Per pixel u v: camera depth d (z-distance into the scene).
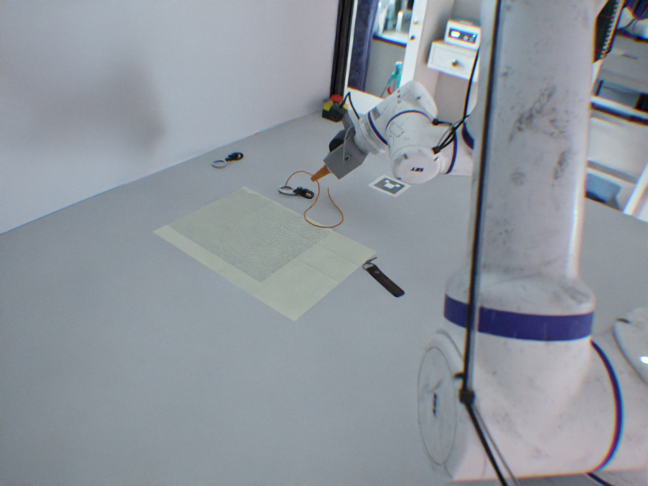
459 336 0.484
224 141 1.467
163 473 0.631
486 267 0.479
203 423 0.701
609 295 1.043
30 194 1.034
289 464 0.662
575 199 0.455
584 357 0.462
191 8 1.165
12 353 0.762
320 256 1.061
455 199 1.332
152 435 0.675
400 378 0.806
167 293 0.919
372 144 1.077
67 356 0.771
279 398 0.751
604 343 0.510
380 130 1.053
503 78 0.458
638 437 0.461
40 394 0.707
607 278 1.095
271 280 0.980
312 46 1.607
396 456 0.687
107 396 0.719
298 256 1.053
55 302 0.868
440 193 1.352
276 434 0.699
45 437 0.651
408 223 1.206
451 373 0.474
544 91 0.439
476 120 0.503
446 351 0.492
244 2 1.291
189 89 1.273
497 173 0.467
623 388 0.466
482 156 0.416
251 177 1.323
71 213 1.104
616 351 0.496
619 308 1.008
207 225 1.116
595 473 0.545
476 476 0.468
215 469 0.644
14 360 0.751
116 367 0.765
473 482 0.662
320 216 1.194
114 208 1.138
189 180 1.279
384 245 1.119
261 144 1.502
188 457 0.654
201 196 1.218
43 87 0.958
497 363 0.453
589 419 0.453
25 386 0.714
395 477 0.660
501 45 0.416
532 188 0.449
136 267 0.972
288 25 1.470
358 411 0.745
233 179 1.305
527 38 0.441
